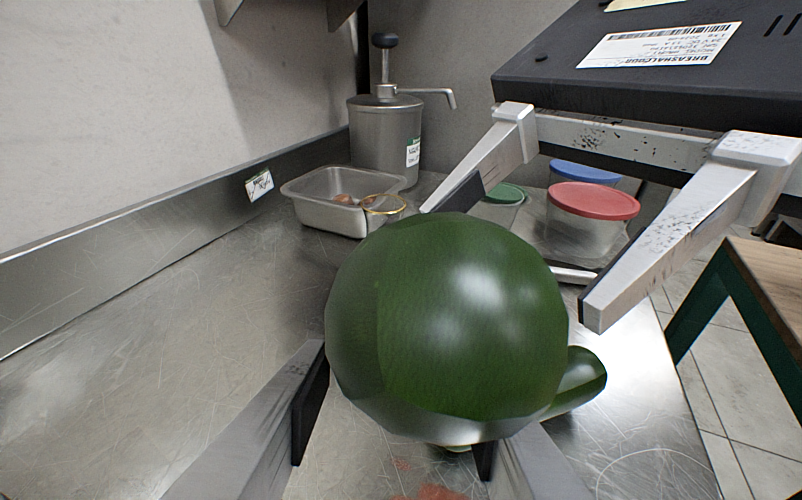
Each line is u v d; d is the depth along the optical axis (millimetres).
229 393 287
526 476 57
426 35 693
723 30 117
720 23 120
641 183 688
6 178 305
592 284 95
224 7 442
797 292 383
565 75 141
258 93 550
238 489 51
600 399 289
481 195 157
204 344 333
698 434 265
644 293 100
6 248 316
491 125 731
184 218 450
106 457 242
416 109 614
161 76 407
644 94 118
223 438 60
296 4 583
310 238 514
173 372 304
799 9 108
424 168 844
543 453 63
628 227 727
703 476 239
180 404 278
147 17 379
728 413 1196
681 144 116
